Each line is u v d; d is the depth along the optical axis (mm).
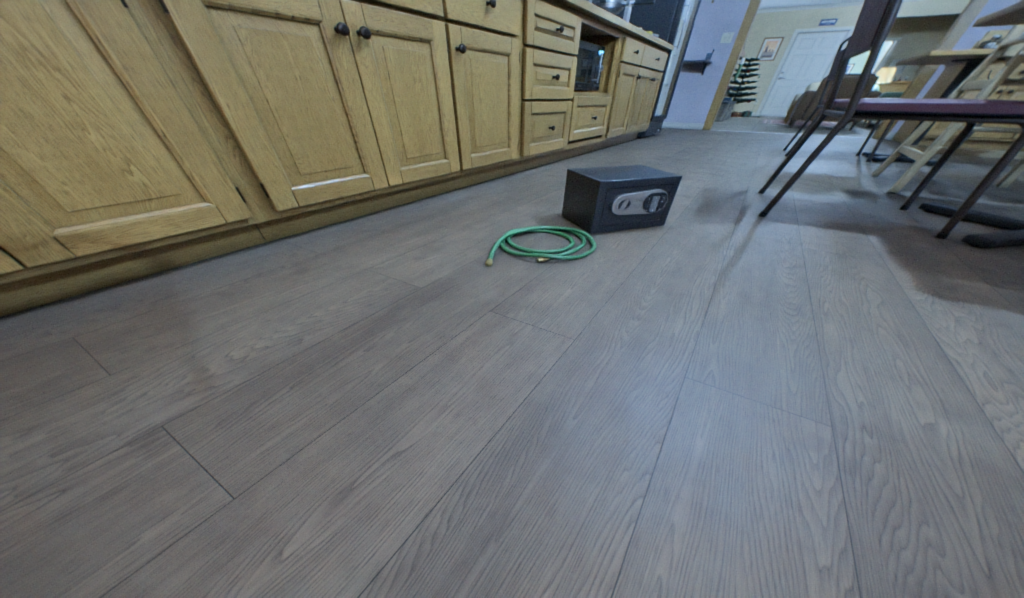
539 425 436
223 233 860
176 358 536
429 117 1126
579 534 328
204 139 688
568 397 478
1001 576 304
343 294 713
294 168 854
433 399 471
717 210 1288
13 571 297
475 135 1344
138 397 467
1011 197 1531
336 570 301
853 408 468
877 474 385
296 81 779
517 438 419
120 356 538
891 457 404
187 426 428
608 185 943
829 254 935
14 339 571
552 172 1883
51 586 289
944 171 2083
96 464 383
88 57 540
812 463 396
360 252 902
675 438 423
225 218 773
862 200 1448
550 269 829
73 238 600
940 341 602
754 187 1632
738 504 355
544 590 291
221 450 400
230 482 367
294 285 743
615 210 997
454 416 447
